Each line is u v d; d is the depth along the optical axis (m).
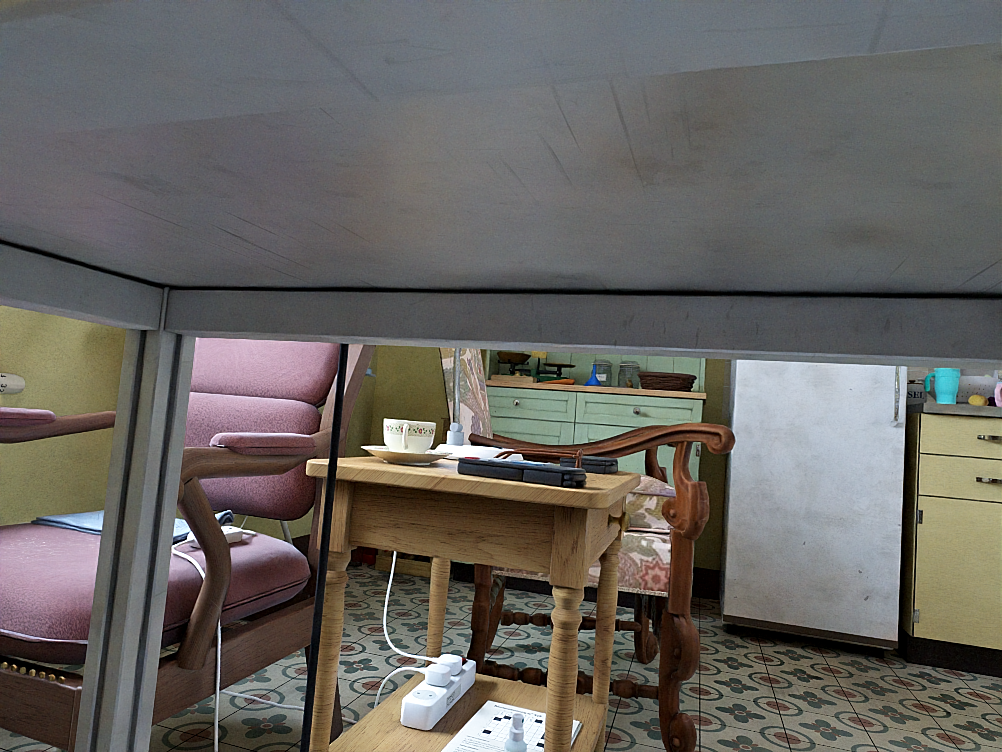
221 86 0.116
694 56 0.096
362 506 0.903
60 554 1.001
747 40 0.091
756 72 0.165
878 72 0.161
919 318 0.370
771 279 0.368
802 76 0.166
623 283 0.406
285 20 0.095
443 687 1.092
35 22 0.101
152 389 0.543
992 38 0.086
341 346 0.561
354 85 0.112
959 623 2.132
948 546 2.161
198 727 1.388
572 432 2.702
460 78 0.107
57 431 1.316
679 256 0.337
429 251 0.367
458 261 0.385
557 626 0.804
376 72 0.107
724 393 2.961
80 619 0.829
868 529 2.223
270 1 0.091
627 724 1.570
